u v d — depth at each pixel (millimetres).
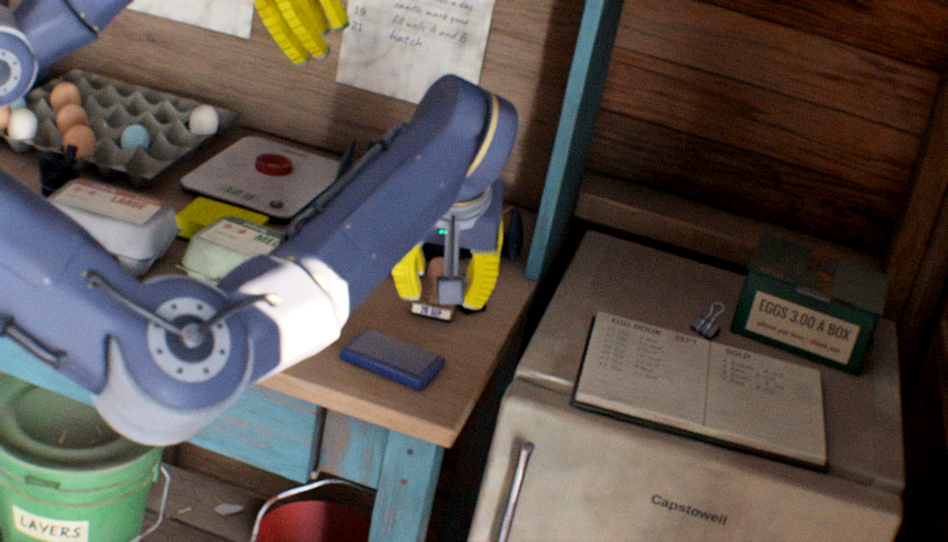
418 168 1012
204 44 1893
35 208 833
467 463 1957
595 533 1424
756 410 1421
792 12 1733
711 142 1842
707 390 1442
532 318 2035
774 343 1599
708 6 1765
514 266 1671
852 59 1733
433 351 1439
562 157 1568
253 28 1861
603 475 1392
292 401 1368
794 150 1809
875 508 1319
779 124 1801
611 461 1382
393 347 1401
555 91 1768
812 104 1777
